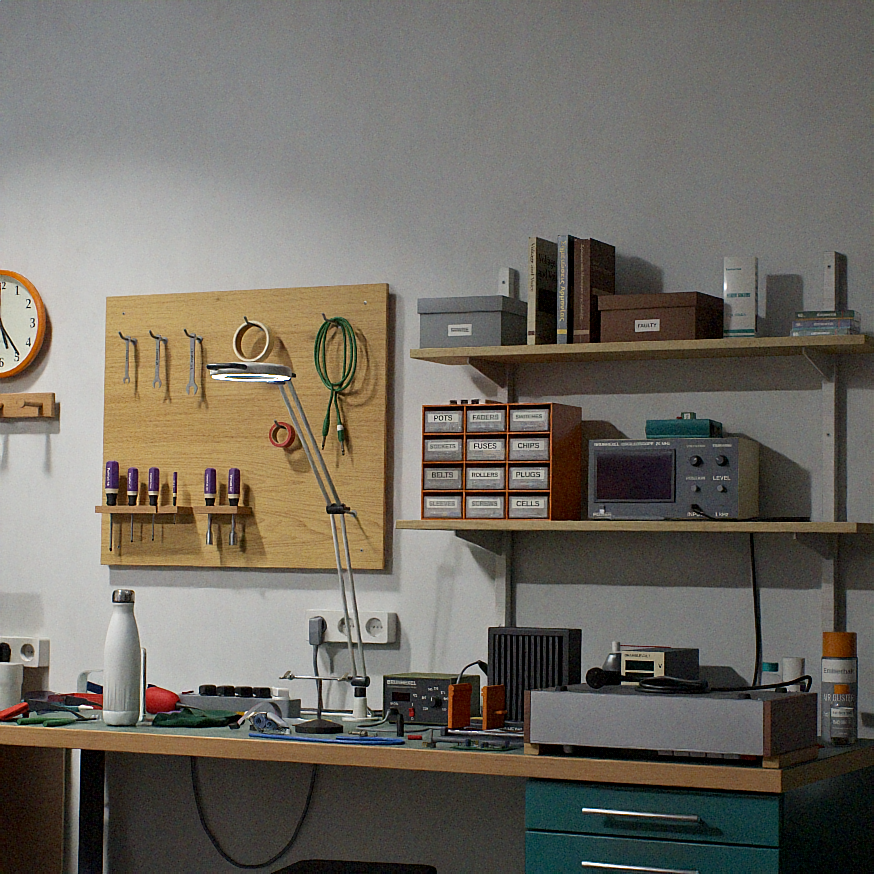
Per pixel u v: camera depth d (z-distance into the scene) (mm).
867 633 4121
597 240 4246
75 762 4900
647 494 4140
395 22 4638
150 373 4831
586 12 4444
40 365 5001
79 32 5001
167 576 4818
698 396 4294
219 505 4734
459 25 4571
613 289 4319
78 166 4983
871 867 3971
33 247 5027
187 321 4795
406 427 4576
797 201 4226
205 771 4749
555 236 4448
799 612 4181
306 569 4664
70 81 5005
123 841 4833
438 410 4378
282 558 4657
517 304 4346
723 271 4285
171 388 4804
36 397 4961
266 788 4679
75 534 4933
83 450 4935
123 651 4136
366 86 4661
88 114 4978
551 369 4437
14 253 5050
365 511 4574
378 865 4096
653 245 4353
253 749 3890
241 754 3900
